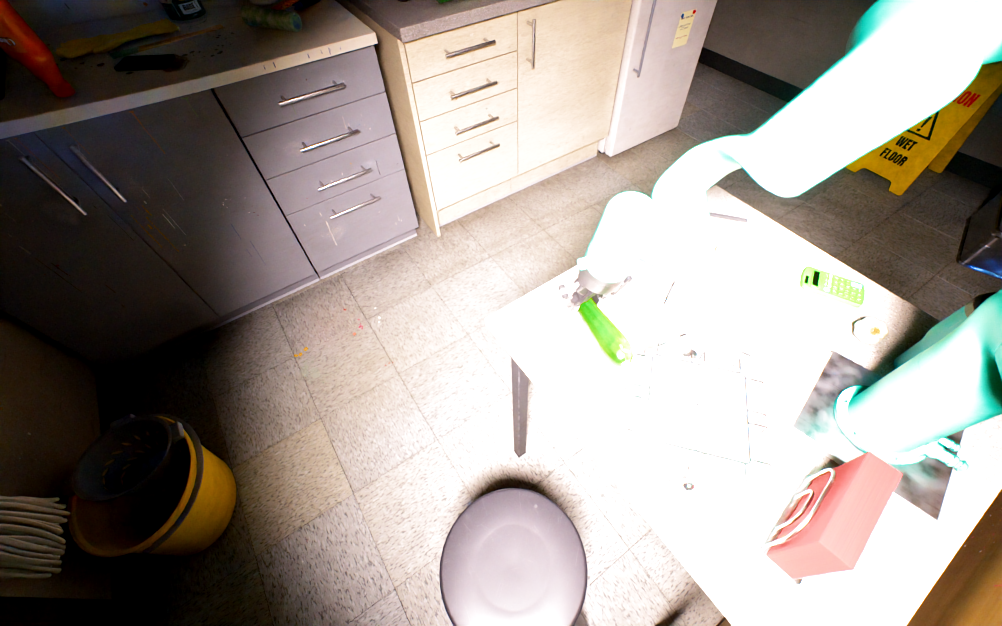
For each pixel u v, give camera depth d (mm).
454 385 1549
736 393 644
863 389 687
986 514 664
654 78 2096
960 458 645
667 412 628
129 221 1246
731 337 781
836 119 368
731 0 2738
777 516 599
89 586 1053
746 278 829
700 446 596
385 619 1132
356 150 1506
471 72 1552
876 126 357
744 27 2747
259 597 1167
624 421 688
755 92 2820
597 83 1951
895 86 334
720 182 2242
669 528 592
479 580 805
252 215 1442
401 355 1629
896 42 329
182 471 1372
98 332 1405
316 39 1240
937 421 547
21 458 1063
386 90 1647
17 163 1042
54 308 1288
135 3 1352
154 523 1281
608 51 1862
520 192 2211
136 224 1261
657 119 2334
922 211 2078
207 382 1570
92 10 1315
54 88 1016
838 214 2076
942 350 521
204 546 1225
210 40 1242
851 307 818
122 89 1062
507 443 1417
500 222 2074
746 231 950
